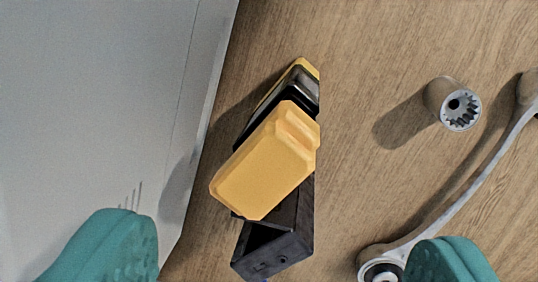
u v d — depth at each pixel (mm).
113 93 107
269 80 266
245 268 206
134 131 135
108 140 115
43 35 60
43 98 70
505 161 267
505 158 266
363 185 296
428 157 276
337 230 321
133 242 58
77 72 82
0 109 55
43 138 75
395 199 298
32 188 74
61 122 82
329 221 318
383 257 293
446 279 54
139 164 153
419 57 243
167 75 149
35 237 80
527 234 296
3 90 55
